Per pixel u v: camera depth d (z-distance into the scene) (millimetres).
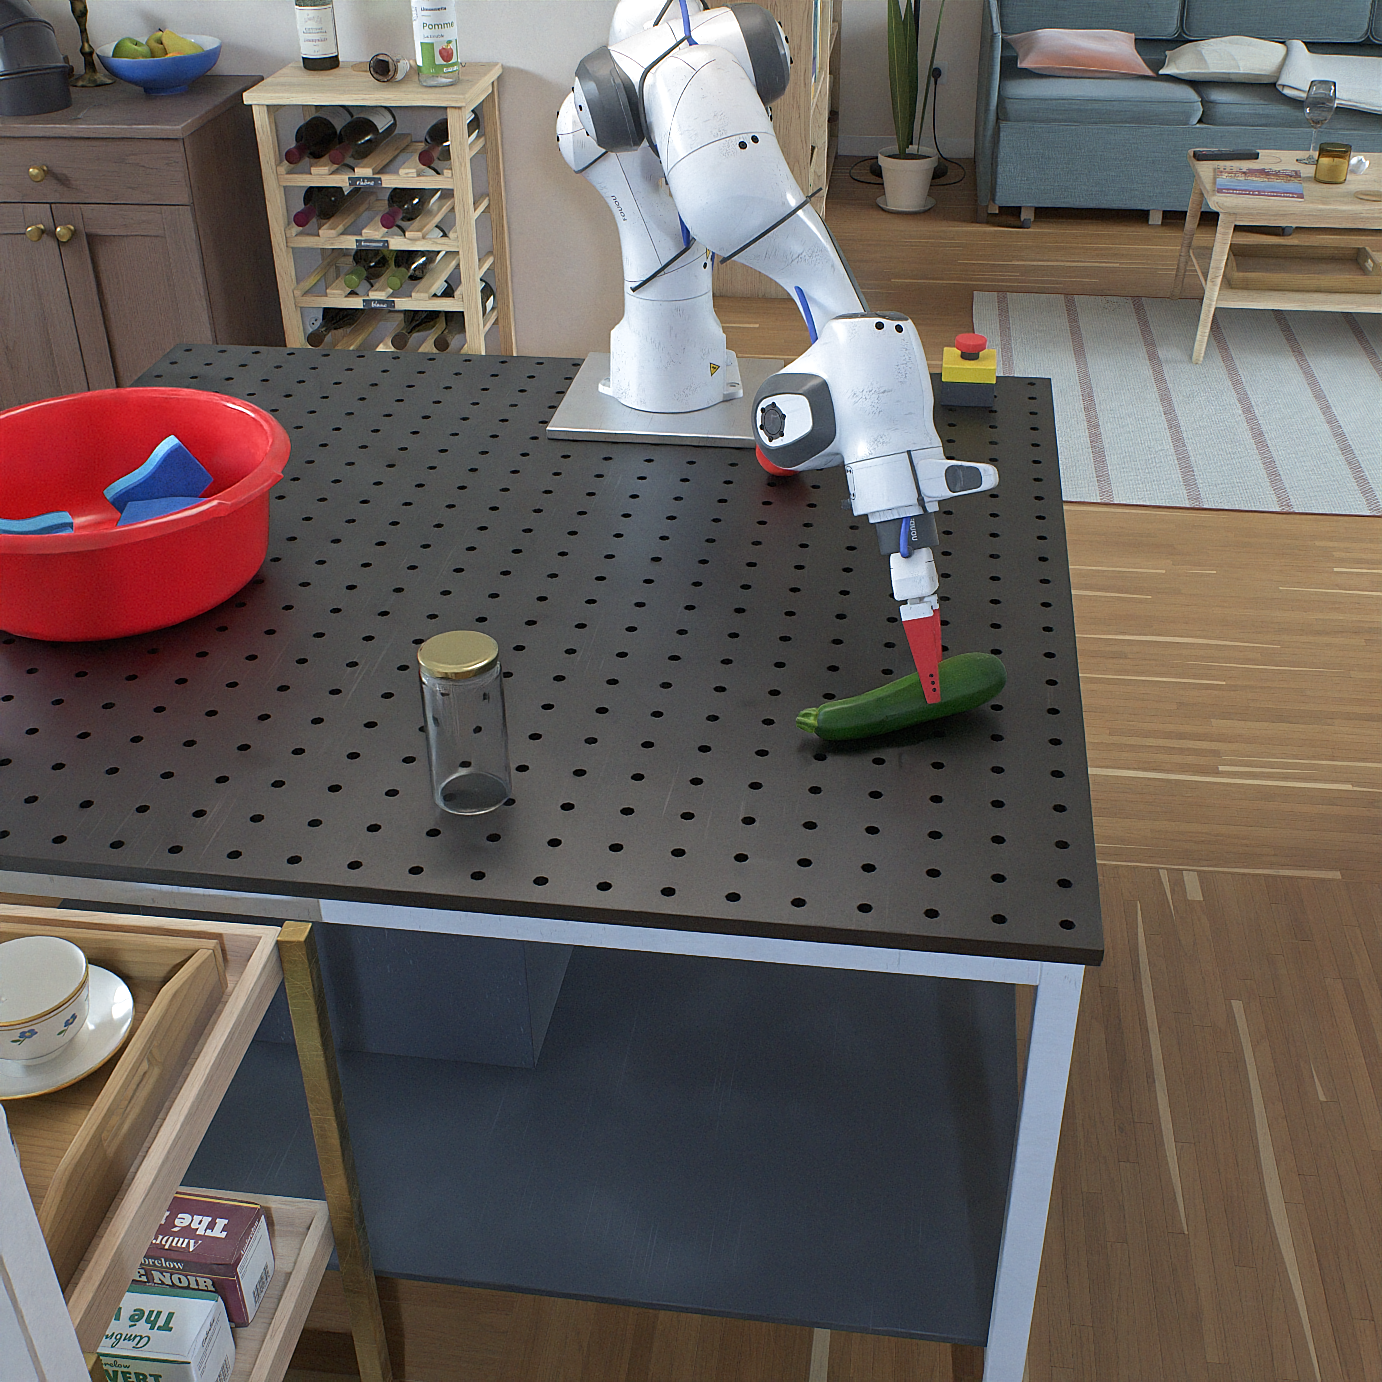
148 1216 1033
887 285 4882
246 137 3451
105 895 1384
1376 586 3279
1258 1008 2265
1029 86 5182
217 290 3355
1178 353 4368
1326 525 3510
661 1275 1630
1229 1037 2219
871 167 5945
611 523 1868
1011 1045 1893
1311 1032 2224
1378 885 2486
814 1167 1745
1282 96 5062
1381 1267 1896
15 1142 1035
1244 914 2434
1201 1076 2159
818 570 1765
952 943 1261
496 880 1326
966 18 5868
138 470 1823
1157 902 2461
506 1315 1863
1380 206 4037
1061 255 5105
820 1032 1916
